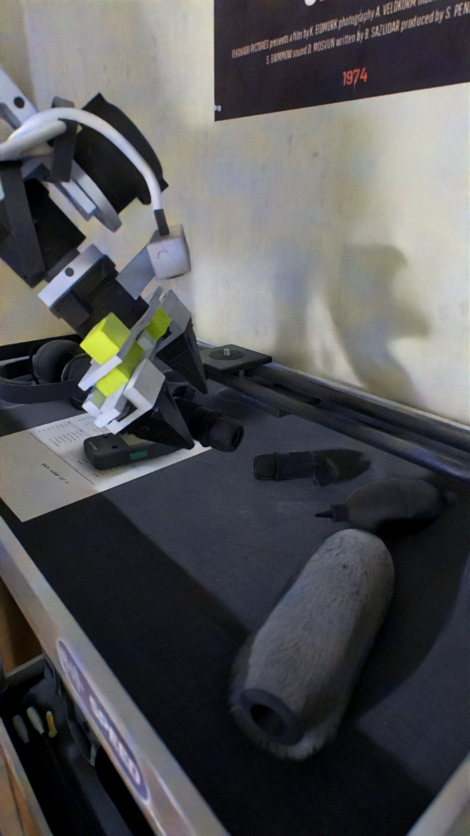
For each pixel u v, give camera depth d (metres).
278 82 0.763
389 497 0.457
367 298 0.742
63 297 0.356
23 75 1.363
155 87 0.993
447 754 0.292
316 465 0.549
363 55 0.650
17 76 1.355
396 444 0.532
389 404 0.692
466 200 0.601
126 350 0.355
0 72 0.299
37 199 0.349
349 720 0.311
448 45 0.572
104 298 0.371
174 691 0.329
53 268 0.367
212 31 0.841
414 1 0.587
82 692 0.318
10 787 0.402
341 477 0.585
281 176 0.807
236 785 0.276
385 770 0.284
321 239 0.778
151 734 0.262
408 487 0.464
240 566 0.442
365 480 0.579
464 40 0.558
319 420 0.606
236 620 0.385
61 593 0.411
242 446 0.657
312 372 0.864
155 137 1.034
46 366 0.804
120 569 0.438
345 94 0.685
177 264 0.346
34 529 0.490
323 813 0.264
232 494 0.550
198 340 1.003
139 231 1.171
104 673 0.295
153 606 0.398
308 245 0.801
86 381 0.355
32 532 0.486
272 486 0.566
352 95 0.677
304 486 0.566
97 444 0.612
